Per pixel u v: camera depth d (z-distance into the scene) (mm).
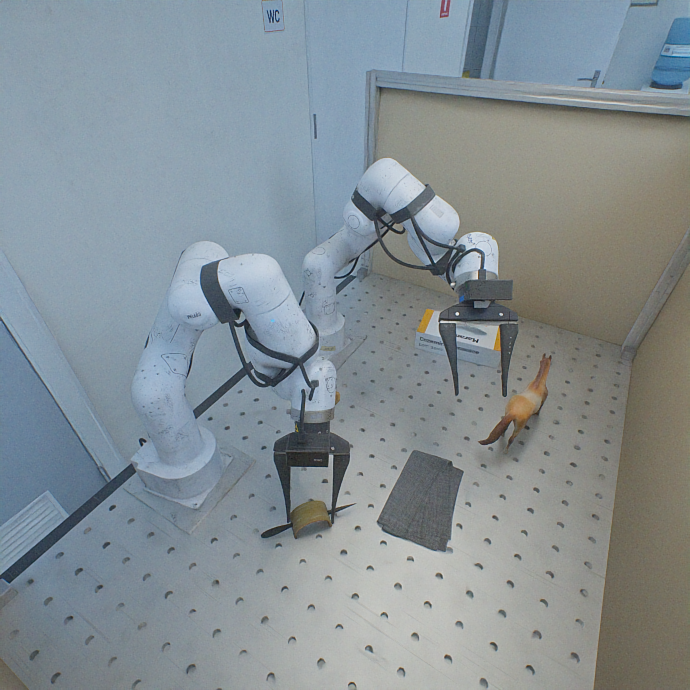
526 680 623
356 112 2231
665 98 851
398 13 2260
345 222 865
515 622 677
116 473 1651
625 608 607
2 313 1143
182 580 721
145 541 771
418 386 1069
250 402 1025
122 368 1520
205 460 801
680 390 715
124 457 1672
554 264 1162
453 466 880
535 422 983
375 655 643
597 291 1144
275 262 589
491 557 752
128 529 787
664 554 551
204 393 1948
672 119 885
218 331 1885
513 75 3809
